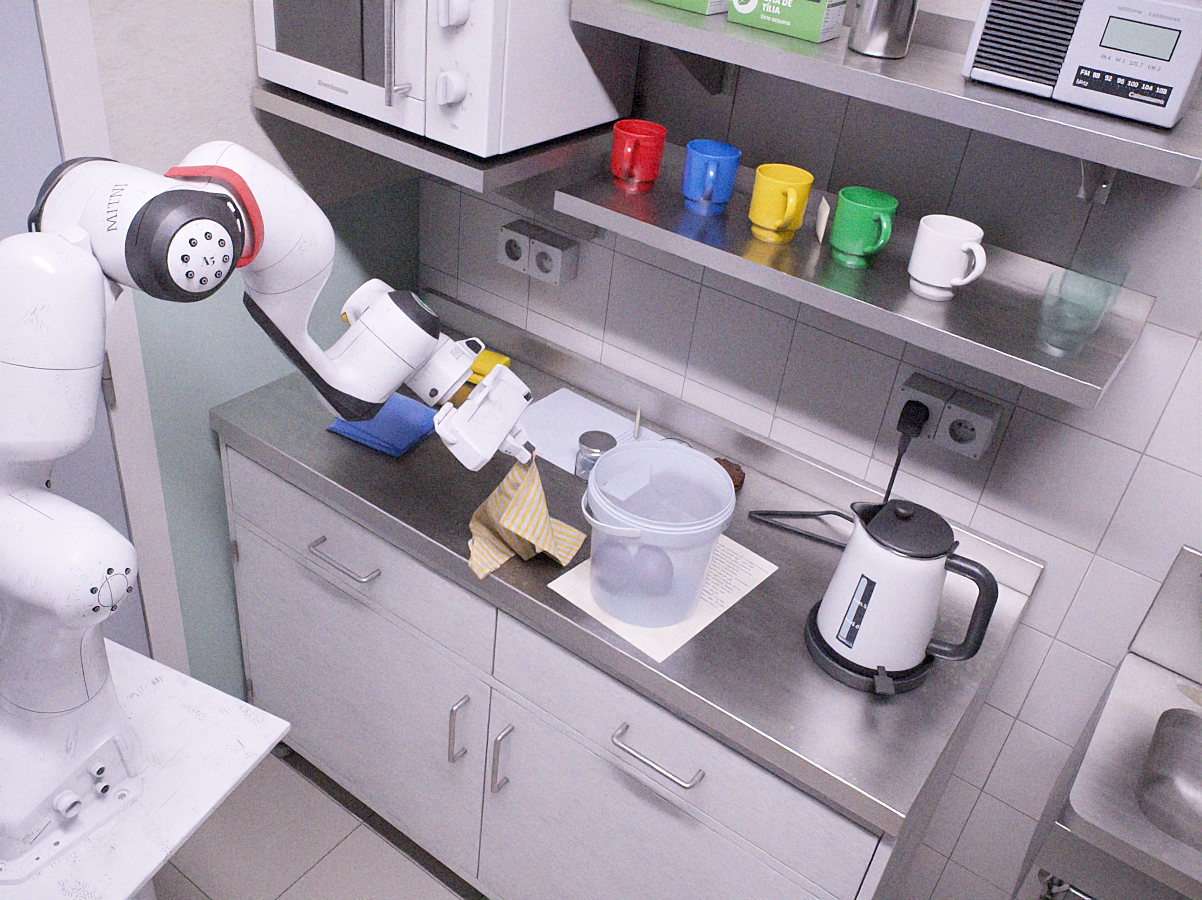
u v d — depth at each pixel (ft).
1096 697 5.362
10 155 4.499
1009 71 3.924
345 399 4.241
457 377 4.600
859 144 4.917
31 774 3.546
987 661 4.839
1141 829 4.207
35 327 2.974
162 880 6.634
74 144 4.693
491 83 4.436
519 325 6.683
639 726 4.843
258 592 6.485
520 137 4.741
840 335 5.379
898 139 4.801
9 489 3.258
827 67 4.058
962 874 6.375
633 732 4.887
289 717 6.940
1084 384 3.974
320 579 5.985
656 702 4.715
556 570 5.036
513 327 6.665
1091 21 3.702
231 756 4.051
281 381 6.185
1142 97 3.704
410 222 6.765
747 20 4.451
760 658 4.688
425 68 4.604
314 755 6.952
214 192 3.202
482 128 4.539
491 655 5.304
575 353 6.468
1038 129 3.708
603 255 6.064
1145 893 4.197
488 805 5.912
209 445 6.110
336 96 4.981
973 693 4.654
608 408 6.346
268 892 6.646
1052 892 5.845
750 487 5.810
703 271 5.710
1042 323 4.391
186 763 4.001
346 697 6.371
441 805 6.226
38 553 3.096
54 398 3.066
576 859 5.608
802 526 5.559
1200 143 3.633
